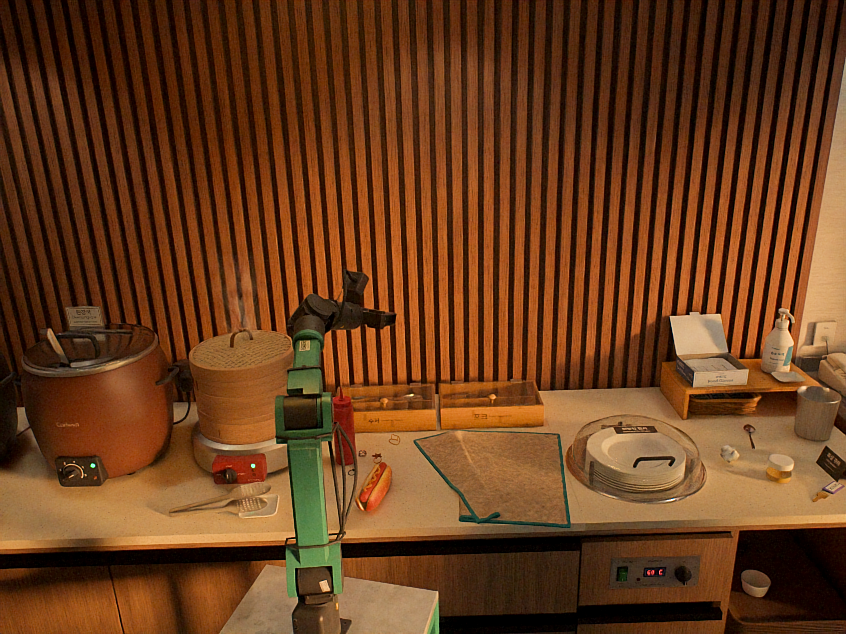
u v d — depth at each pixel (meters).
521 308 2.019
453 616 1.686
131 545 1.523
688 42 1.781
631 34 1.788
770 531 2.033
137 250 1.949
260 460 1.641
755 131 1.873
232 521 1.542
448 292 2.017
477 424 1.891
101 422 1.608
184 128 1.847
